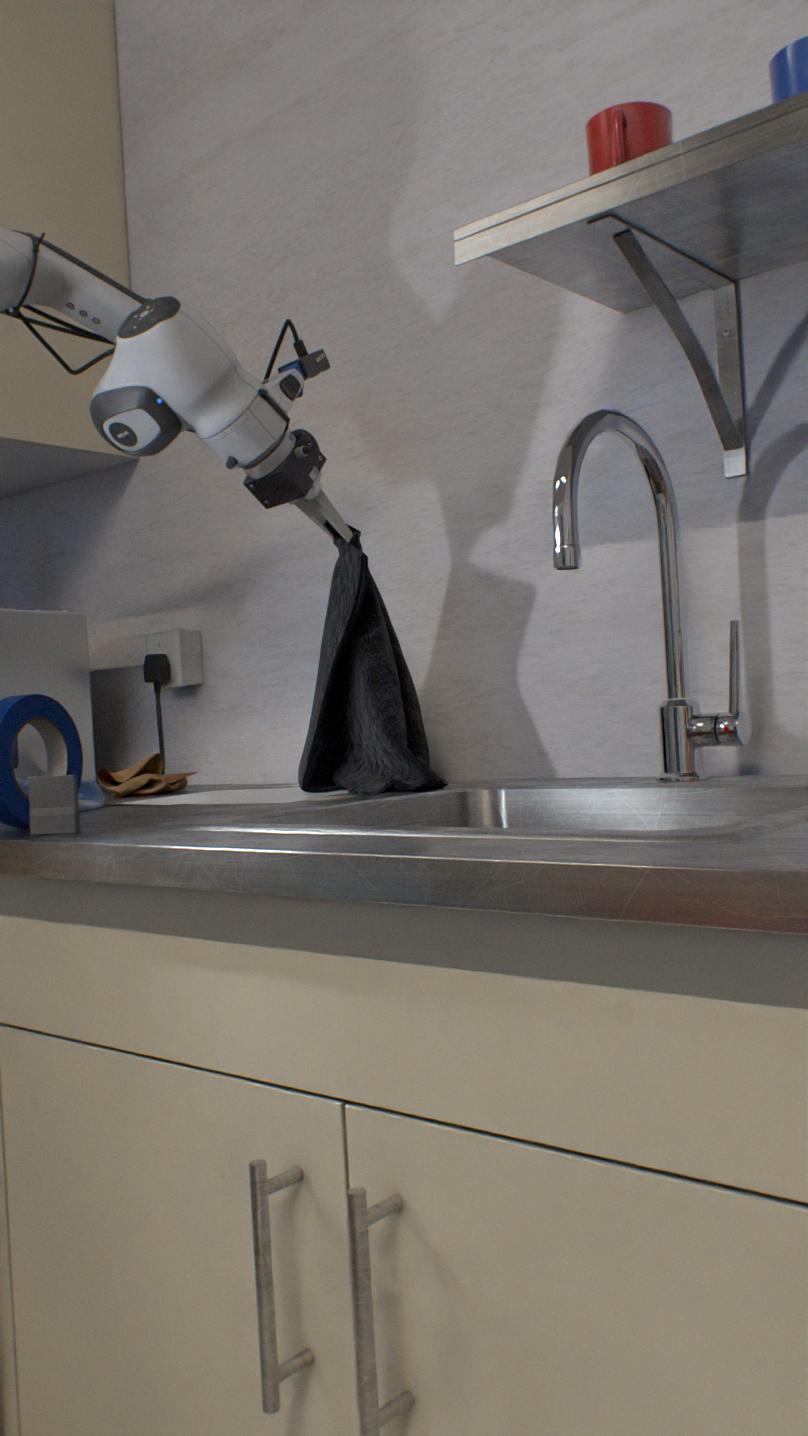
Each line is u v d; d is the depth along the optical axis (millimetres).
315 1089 832
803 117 872
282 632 1681
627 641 1325
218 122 1732
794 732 1205
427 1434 775
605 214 1041
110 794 1660
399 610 1540
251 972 871
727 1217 633
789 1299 612
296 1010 842
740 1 1217
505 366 1420
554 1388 709
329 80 1588
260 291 1687
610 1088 677
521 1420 726
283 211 1652
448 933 750
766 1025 616
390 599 1549
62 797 1027
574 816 1231
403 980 776
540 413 1390
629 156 1059
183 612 1820
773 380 1207
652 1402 666
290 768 1680
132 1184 973
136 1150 968
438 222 1478
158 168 1824
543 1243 711
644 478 1305
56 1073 1039
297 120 1629
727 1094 631
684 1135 648
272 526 1687
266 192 1673
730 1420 636
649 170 954
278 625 1686
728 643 1248
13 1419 1103
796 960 604
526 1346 721
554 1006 700
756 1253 623
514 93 1399
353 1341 816
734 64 1223
